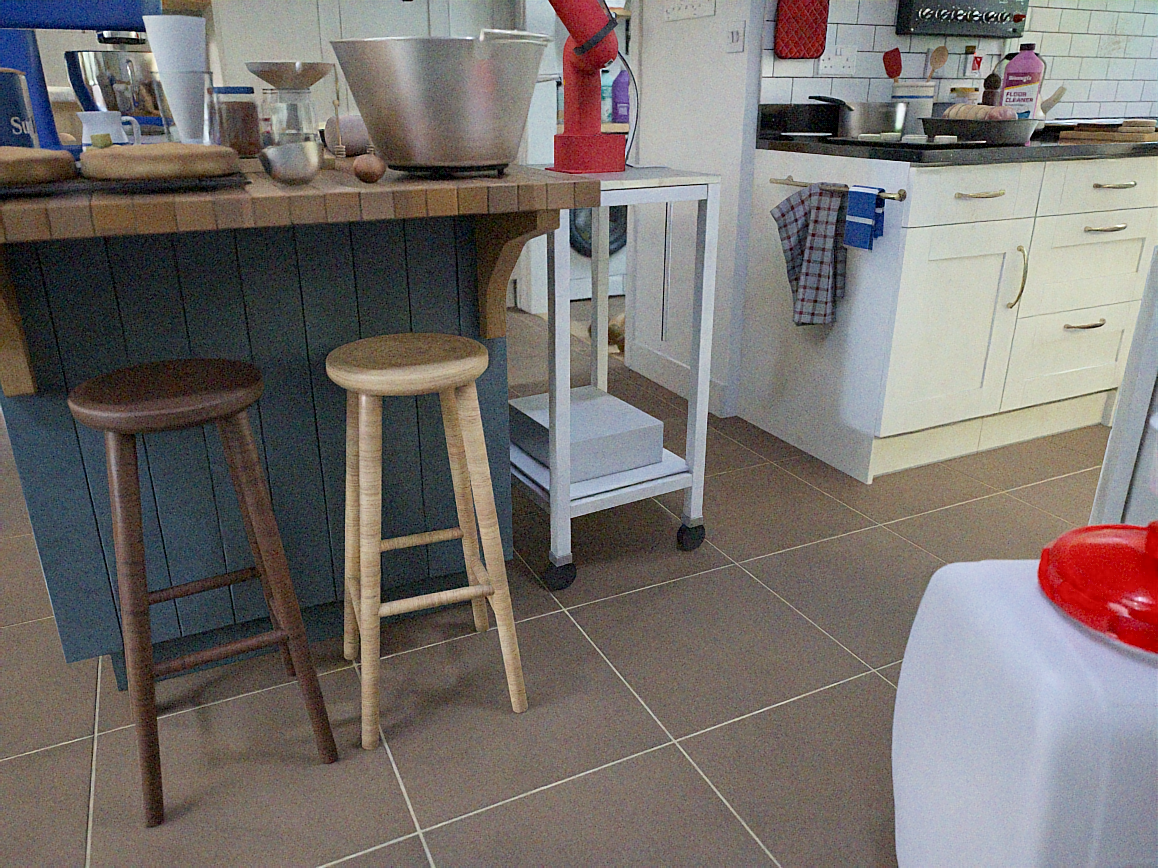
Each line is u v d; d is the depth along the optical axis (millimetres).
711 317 1892
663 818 1319
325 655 1705
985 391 2507
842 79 2709
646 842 1277
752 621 1813
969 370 2459
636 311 3399
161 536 1501
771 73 2592
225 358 1451
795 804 1345
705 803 1347
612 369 3479
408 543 1624
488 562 1452
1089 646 906
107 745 1470
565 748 1461
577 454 1914
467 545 1670
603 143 1821
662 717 1534
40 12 1481
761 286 2741
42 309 1313
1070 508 2305
